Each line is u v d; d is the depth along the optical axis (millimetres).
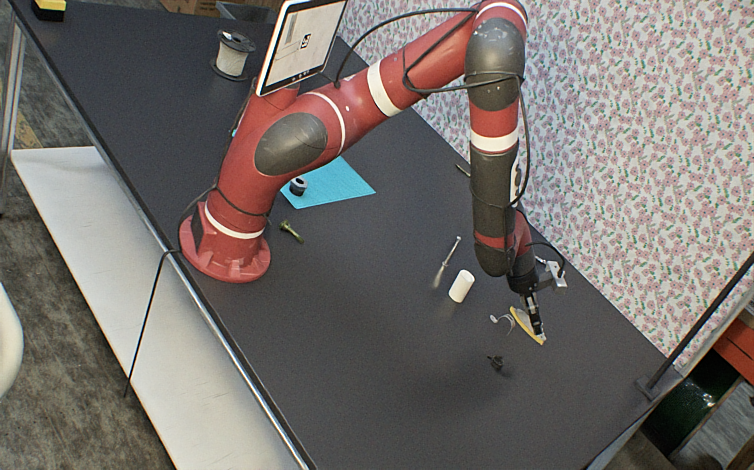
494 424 1462
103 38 1938
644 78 1975
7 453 1702
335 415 1281
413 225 1935
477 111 1178
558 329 1868
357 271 1651
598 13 2046
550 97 2188
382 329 1531
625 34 1998
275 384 1272
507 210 1291
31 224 2299
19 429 1760
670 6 1902
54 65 1733
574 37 2108
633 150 2022
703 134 1881
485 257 1377
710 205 1890
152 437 1913
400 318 1590
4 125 2069
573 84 2128
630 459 2567
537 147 2241
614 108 2047
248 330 1343
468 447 1375
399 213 1950
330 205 1818
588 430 1593
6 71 1997
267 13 3875
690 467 2956
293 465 1763
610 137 2066
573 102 2135
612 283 2116
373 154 2154
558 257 2197
